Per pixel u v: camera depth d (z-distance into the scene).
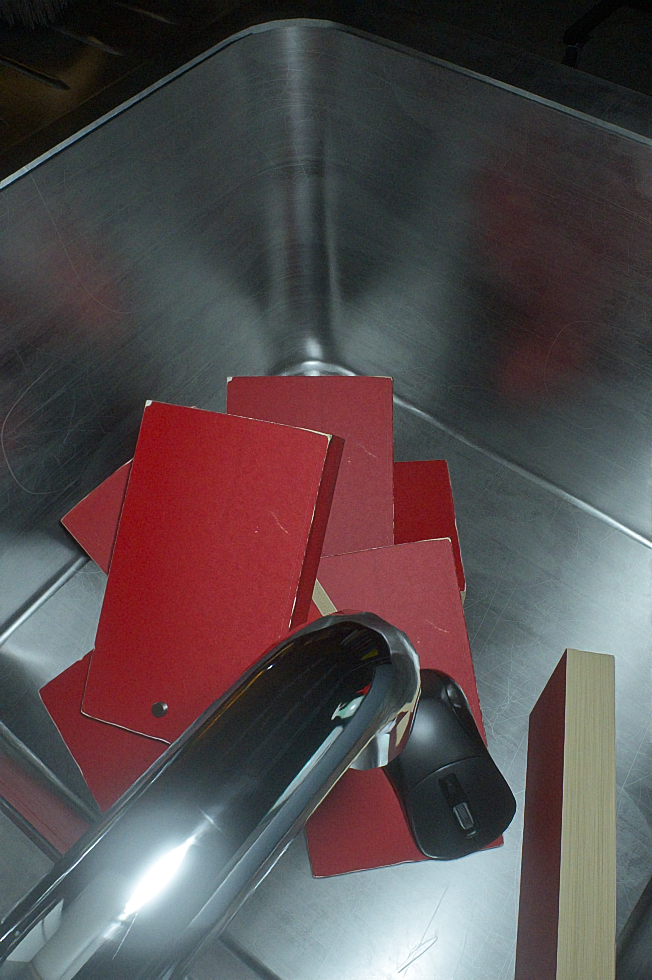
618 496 0.607
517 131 0.467
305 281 0.654
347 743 0.124
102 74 0.482
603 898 0.384
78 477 0.573
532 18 2.249
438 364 0.639
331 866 0.473
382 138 0.532
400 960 0.467
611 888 0.386
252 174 0.564
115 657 0.462
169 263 0.542
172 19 0.514
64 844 0.270
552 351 0.558
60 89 0.475
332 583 0.493
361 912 0.482
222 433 0.451
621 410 0.553
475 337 0.595
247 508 0.444
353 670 0.128
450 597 0.491
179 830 0.109
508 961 0.465
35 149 0.431
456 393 0.648
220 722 0.121
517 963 0.458
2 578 0.559
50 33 0.512
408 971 0.464
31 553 0.571
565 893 0.386
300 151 0.568
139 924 0.103
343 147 0.557
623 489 0.599
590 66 2.107
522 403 0.608
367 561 0.494
